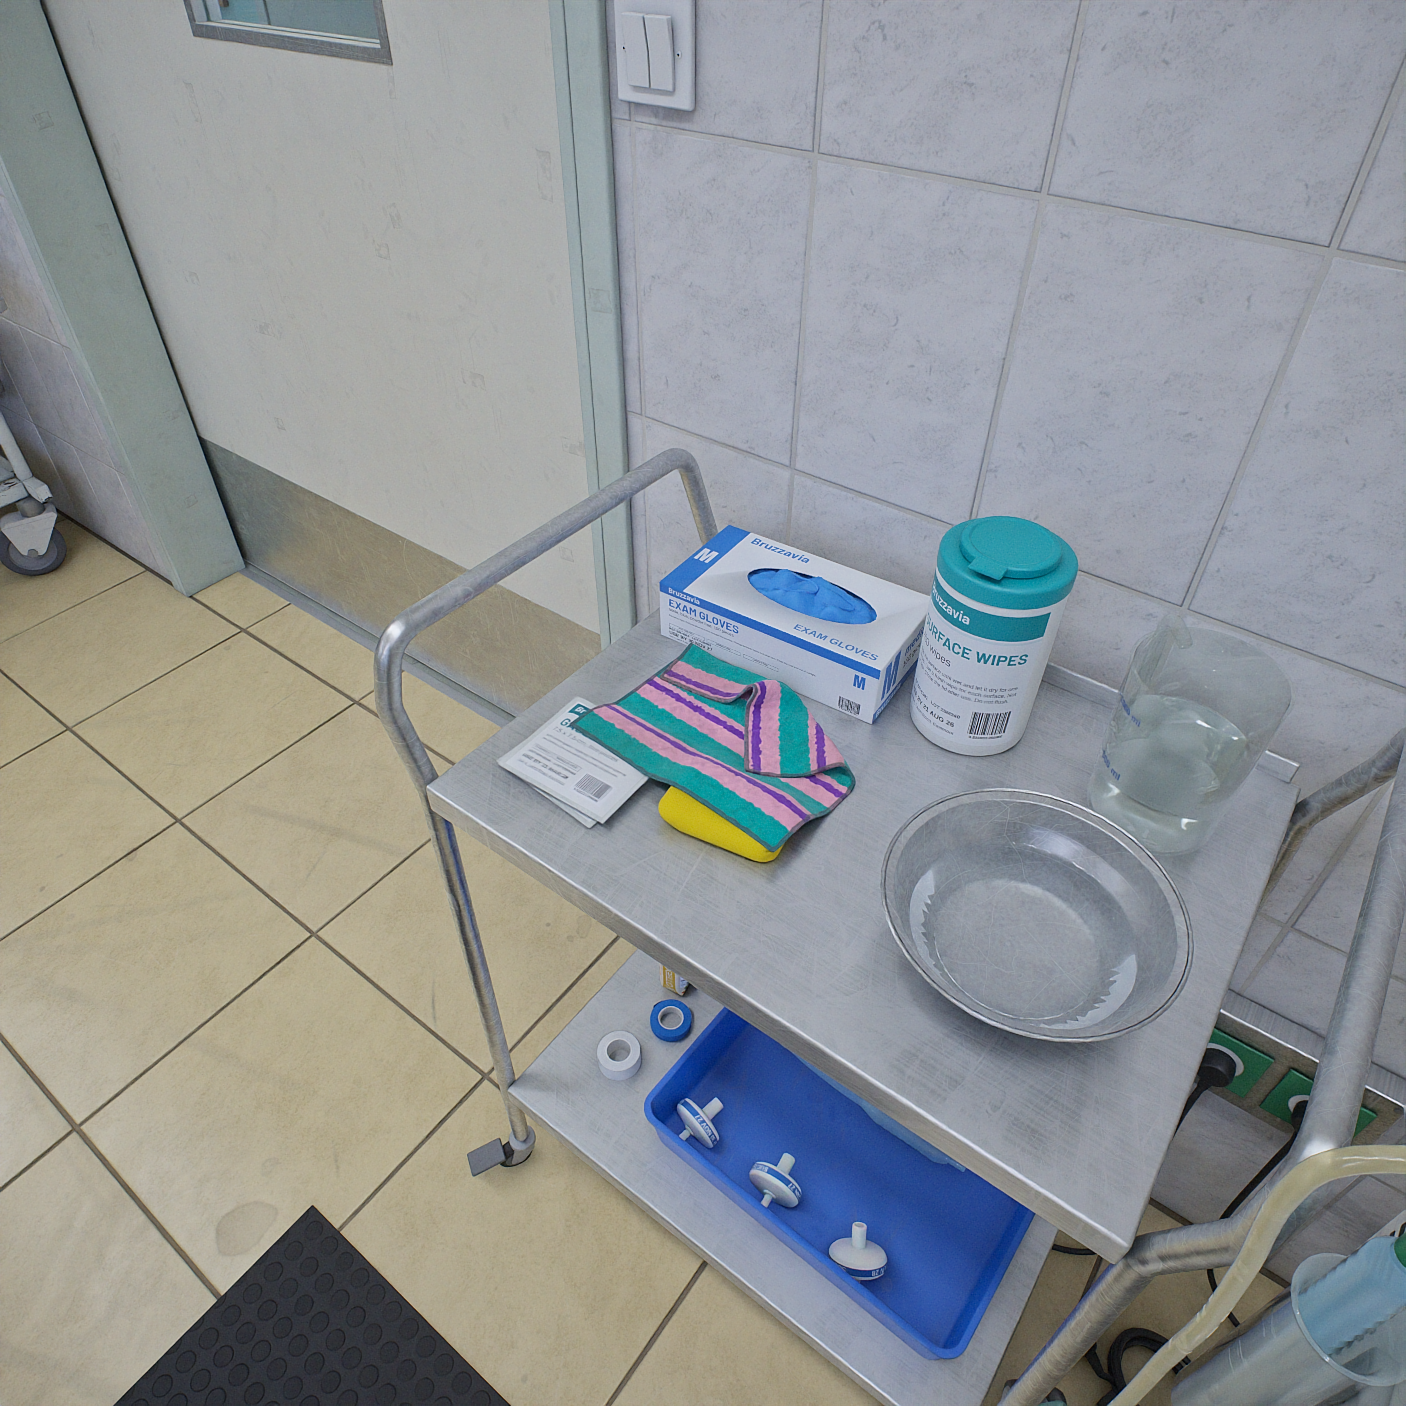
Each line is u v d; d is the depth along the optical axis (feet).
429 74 4.011
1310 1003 3.191
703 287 3.121
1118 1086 2.015
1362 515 2.311
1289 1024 3.257
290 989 5.084
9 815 5.971
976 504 2.951
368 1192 4.318
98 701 6.770
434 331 4.908
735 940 2.282
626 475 3.082
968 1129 1.947
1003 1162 1.898
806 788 2.636
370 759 6.361
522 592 5.726
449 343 4.888
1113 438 2.581
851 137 2.567
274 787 6.168
